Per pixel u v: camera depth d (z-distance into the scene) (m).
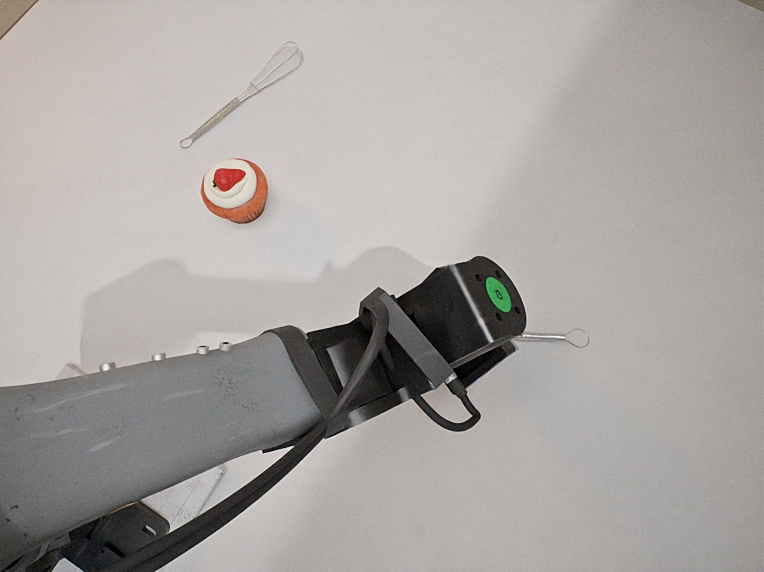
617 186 0.597
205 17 0.658
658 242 0.578
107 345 0.545
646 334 0.550
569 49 0.647
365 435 0.521
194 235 0.579
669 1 0.667
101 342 0.546
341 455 0.516
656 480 0.511
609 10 0.663
